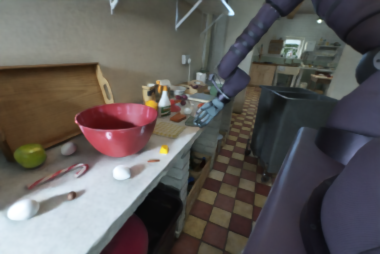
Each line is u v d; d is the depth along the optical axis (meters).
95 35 0.862
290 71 6.112
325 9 0.432
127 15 1.021
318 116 1.464
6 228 0.385
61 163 0.597
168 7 1.384
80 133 0.768
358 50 0.404
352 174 0.141
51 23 0.682
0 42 0.564
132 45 1.110
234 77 0.644
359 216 0.124
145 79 1.309
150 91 1.155
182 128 0.921
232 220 1.319
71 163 0.602
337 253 0.140
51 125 0.701
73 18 0.752
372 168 0.131
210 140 1.712
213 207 1.414
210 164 1.803
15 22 0.587
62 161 0.607
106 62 0.956
